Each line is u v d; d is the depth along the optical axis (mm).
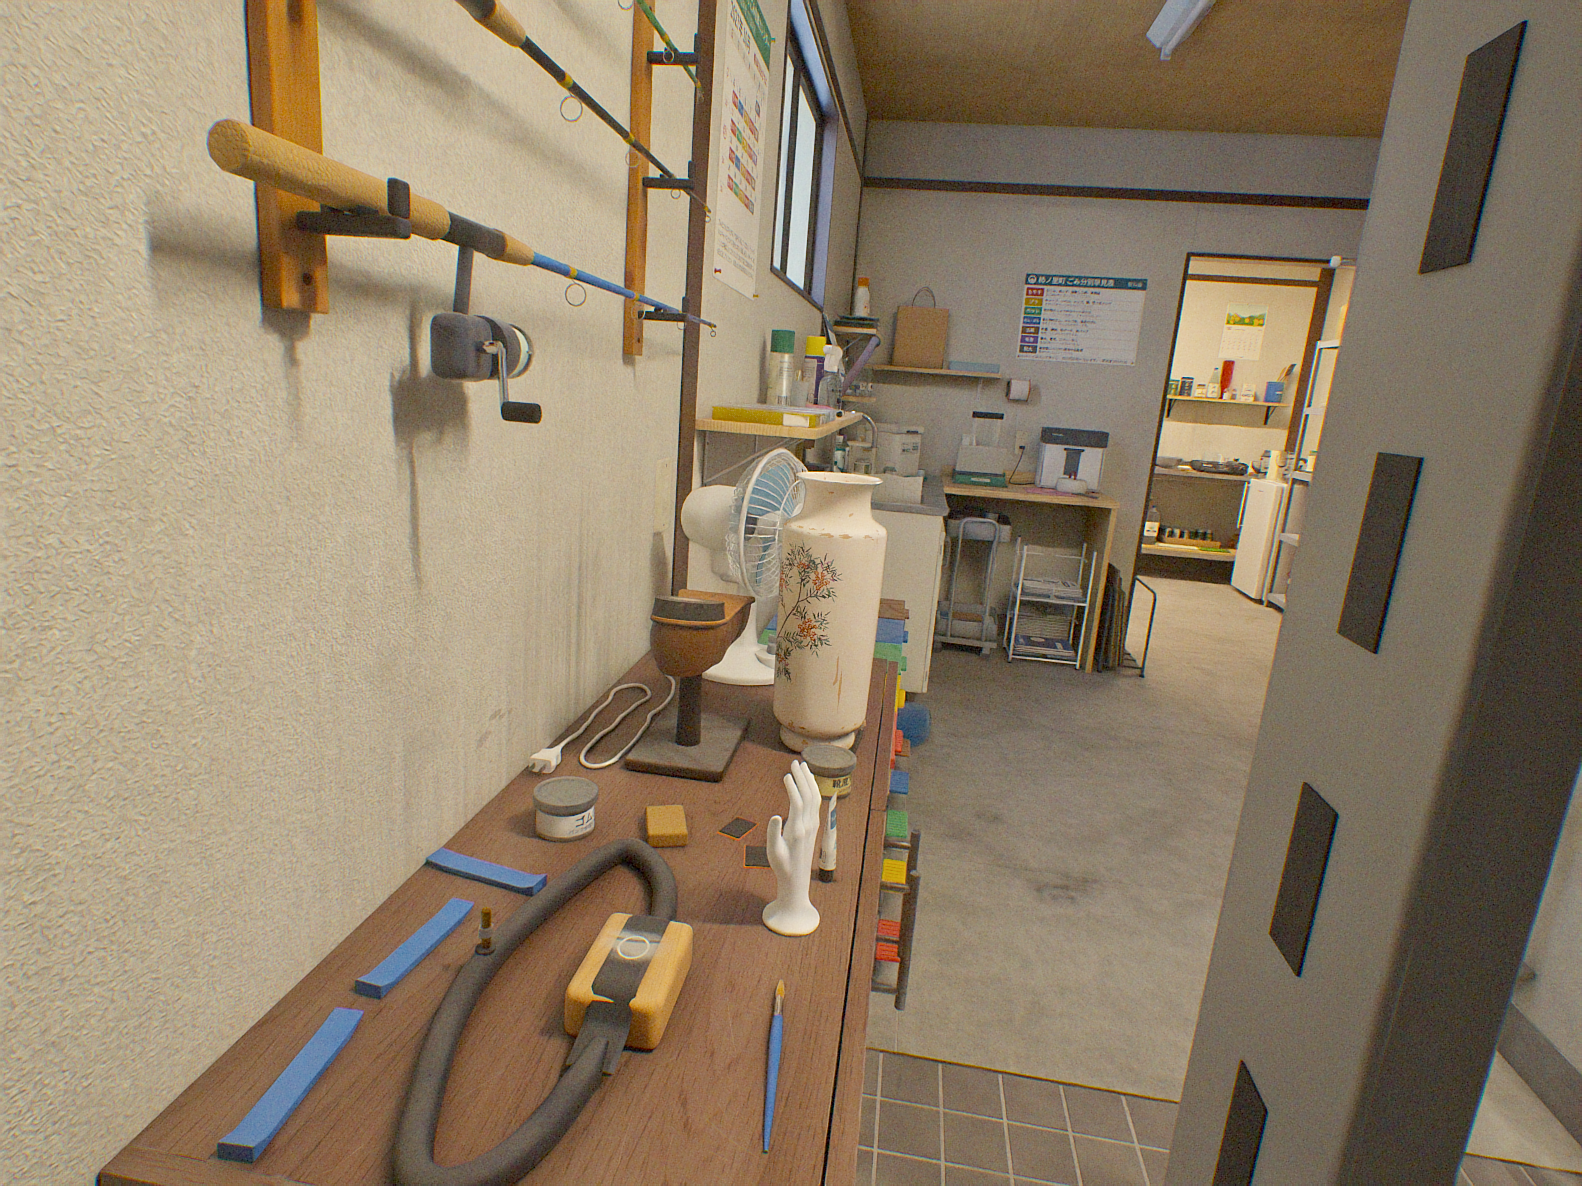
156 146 462
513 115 835
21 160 395
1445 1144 123
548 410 986
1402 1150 124
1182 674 4405
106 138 434
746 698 1297
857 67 3695
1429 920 117
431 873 799
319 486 618
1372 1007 84
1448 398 82
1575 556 105
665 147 1295
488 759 929
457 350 670
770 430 1615
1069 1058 1762
